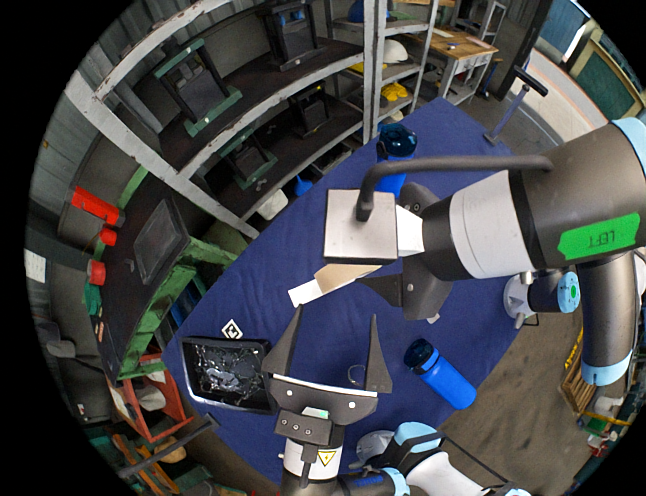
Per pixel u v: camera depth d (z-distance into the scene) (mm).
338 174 550
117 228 514
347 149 1205
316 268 489
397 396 406
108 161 381
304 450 98
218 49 480
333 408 170
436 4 459
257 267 493
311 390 181
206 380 388
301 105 774
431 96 1380
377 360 206
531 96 1821
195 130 451
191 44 211
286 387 181
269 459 344
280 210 1230
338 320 458
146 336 519
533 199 65
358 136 1407
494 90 1648
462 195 109
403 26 566
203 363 412
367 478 136
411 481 162
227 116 469
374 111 1054
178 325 893
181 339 389
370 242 111
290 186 1270
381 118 1176
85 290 367
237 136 617
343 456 356
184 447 806
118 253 482
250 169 803
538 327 1086
